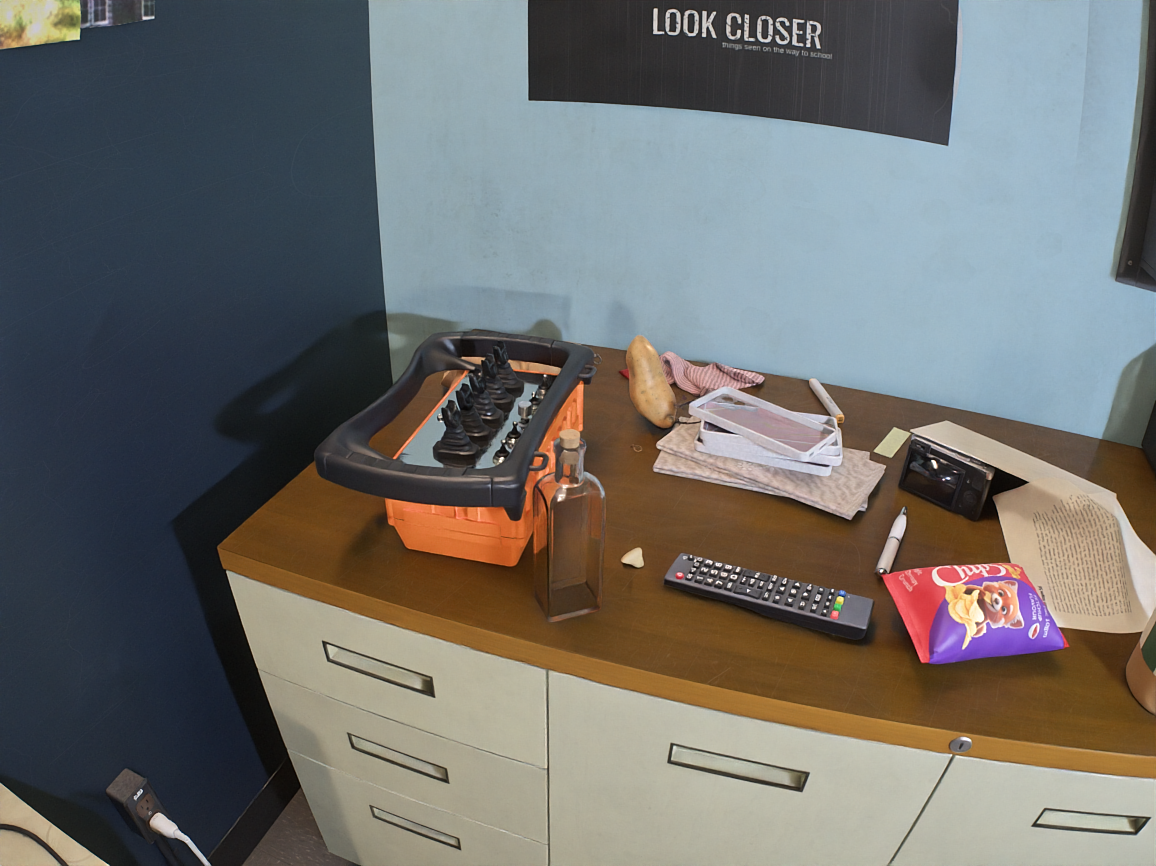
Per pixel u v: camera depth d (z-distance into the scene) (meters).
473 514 0.763
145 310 0.866
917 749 0.619
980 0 0.816
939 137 0.935
